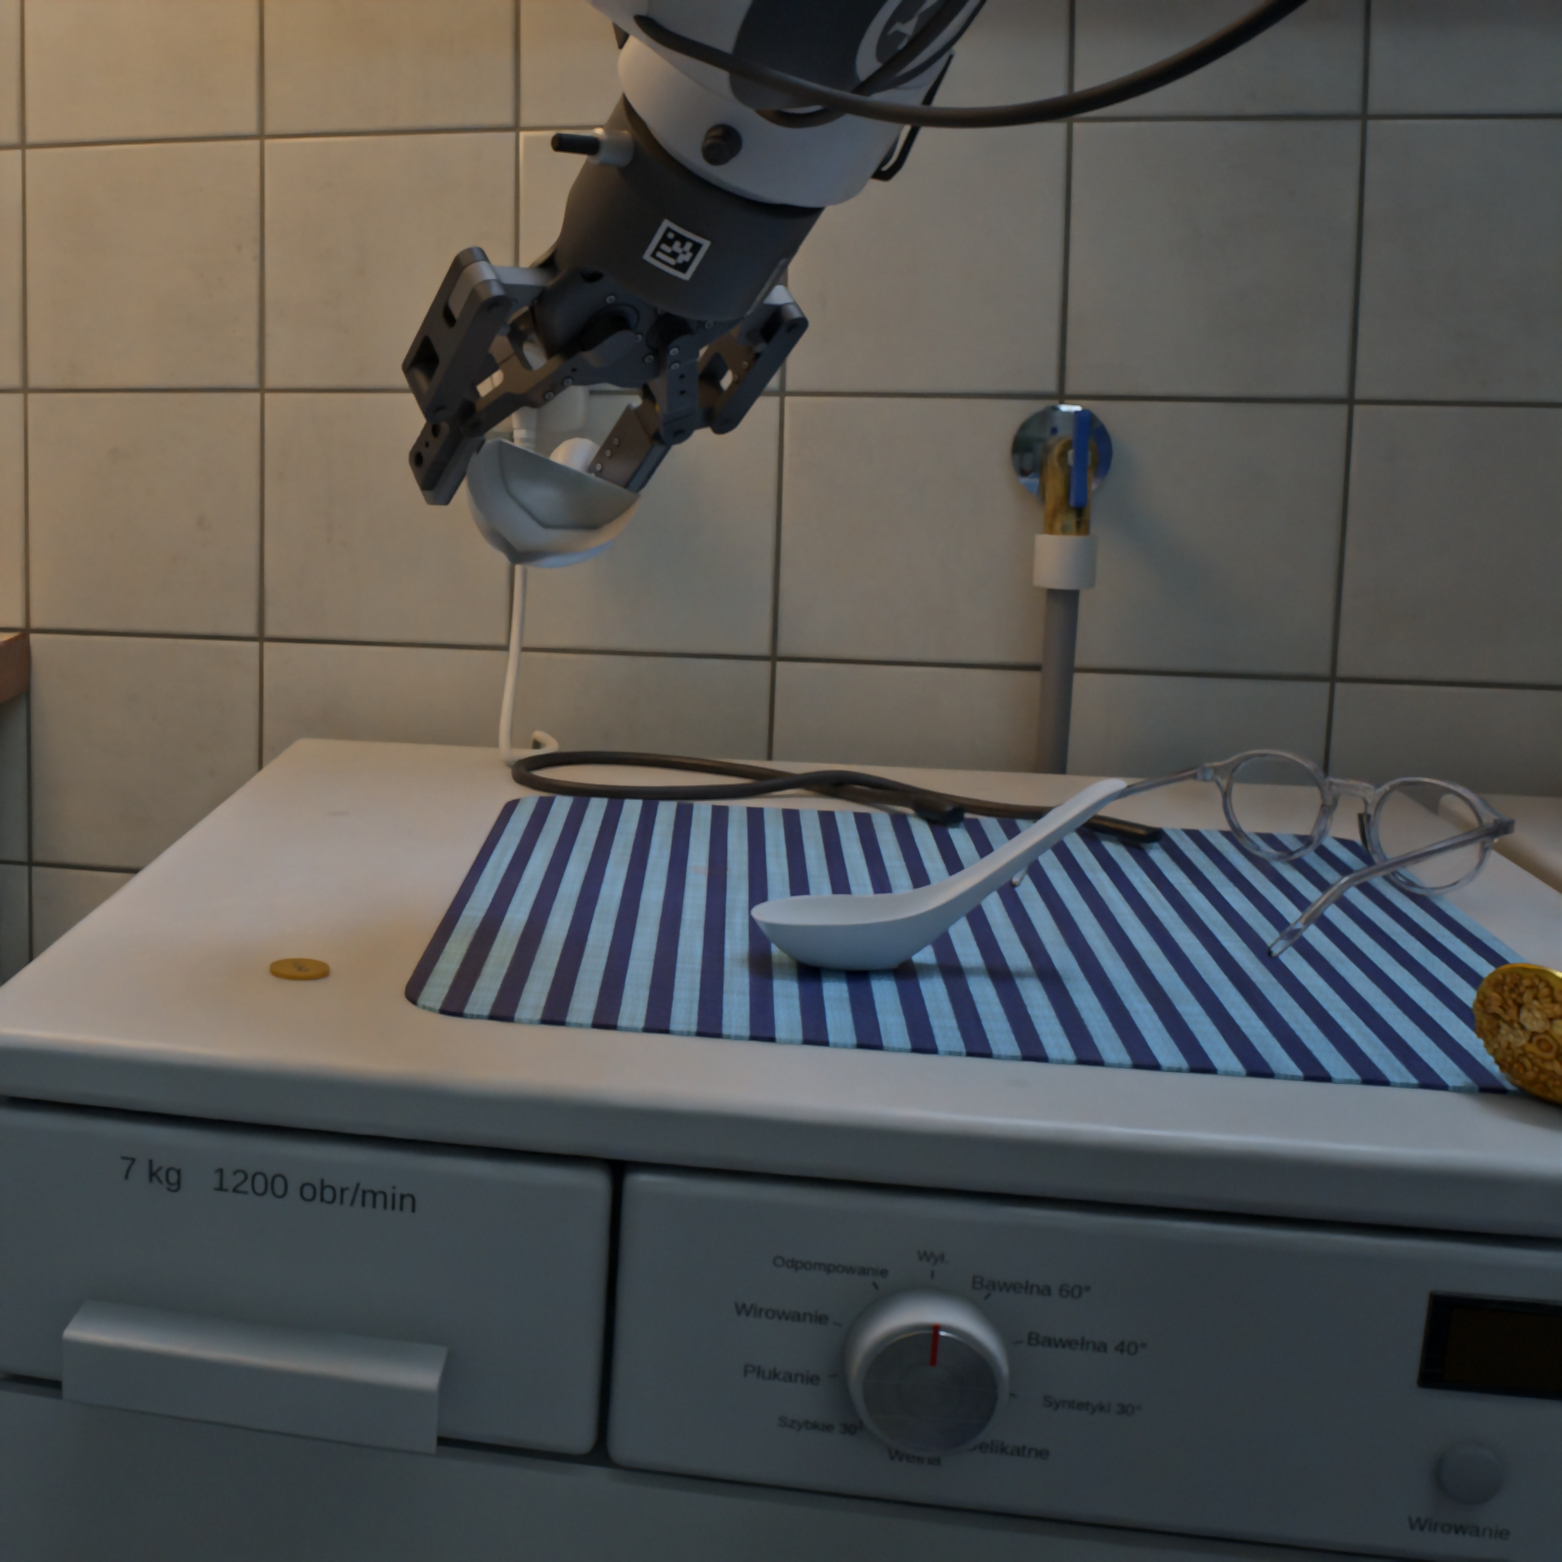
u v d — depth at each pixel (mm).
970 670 1093
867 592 1105
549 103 1128
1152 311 1038
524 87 1131
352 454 1191
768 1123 580
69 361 1240
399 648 1197
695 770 1062
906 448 1089
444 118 1148
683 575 1137
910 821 930
